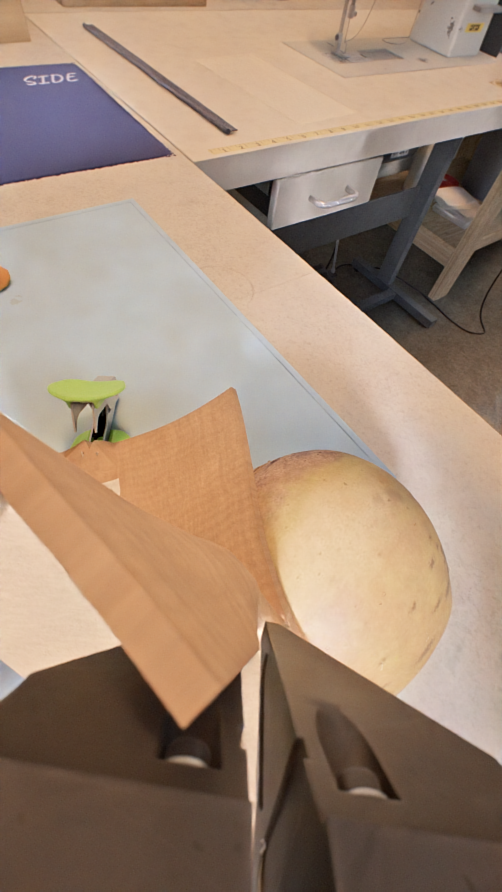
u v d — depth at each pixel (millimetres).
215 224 379
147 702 53
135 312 300
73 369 264
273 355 294
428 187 1272
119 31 644
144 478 204
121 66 563
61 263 319
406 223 1391
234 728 51
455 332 1546
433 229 1520
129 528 52
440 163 1210
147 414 253
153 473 204
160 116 491
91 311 295
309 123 537
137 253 338
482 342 1534
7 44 556
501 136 1520
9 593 115
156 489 200
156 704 53
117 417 249
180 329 296
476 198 1704
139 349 281
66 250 328
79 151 419
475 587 221
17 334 274
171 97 526
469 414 290
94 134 443
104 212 364
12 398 246
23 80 497
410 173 1601
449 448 271
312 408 272
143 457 209
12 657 128
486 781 51
